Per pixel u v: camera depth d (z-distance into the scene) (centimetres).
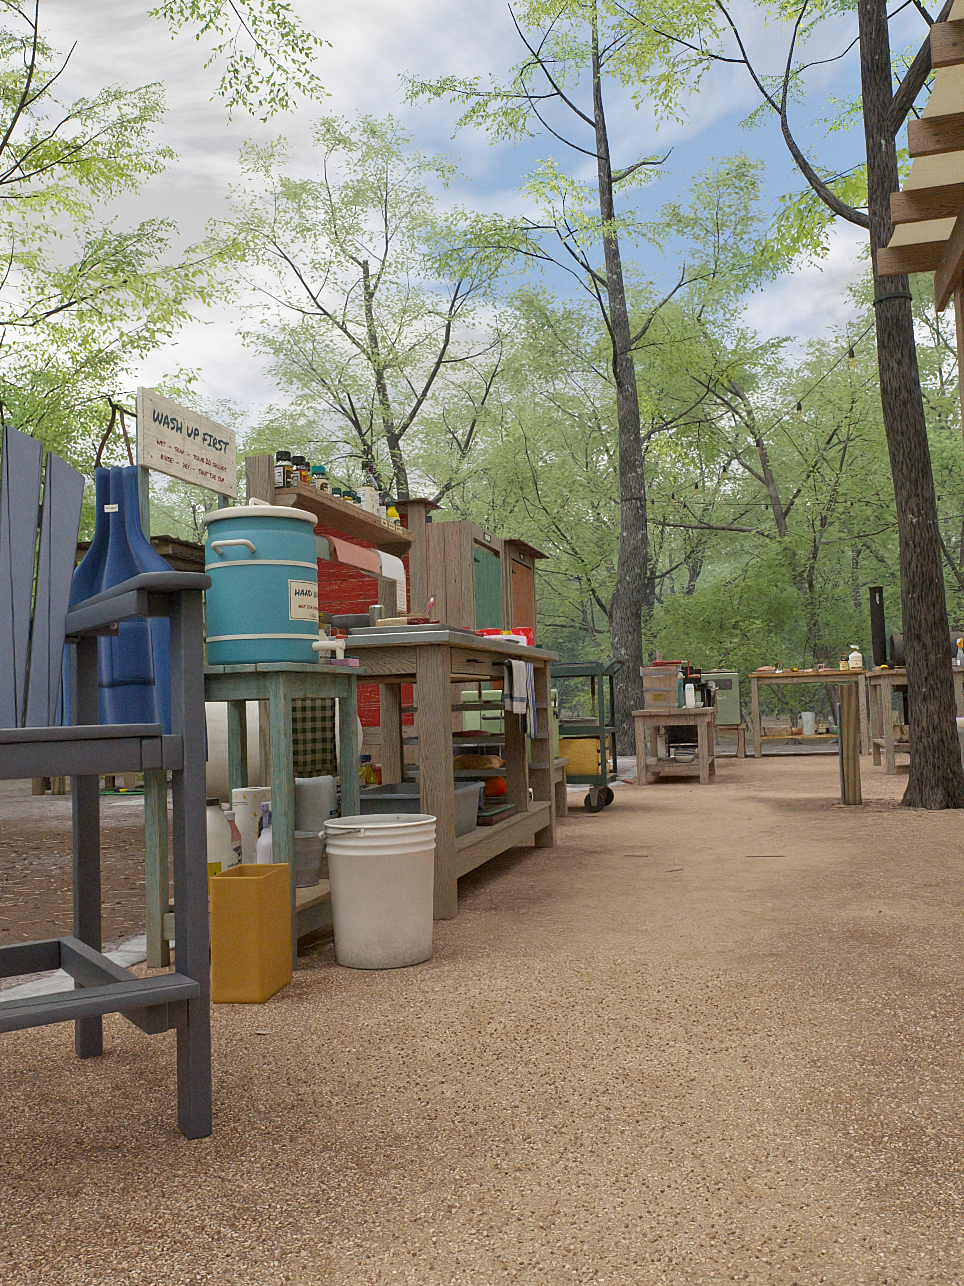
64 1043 225.6
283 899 267.1
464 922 336.9
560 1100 183.4
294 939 283.0
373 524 430.0
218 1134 174.1
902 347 632.2
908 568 626.6
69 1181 158.3
